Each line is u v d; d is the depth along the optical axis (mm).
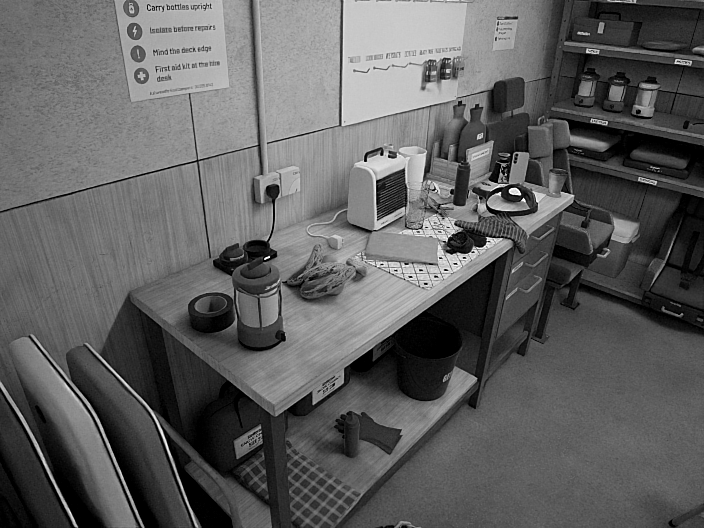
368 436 1849
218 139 1447
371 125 1948
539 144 2429
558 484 1897
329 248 1652
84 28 1077
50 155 1118
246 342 1172
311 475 1687
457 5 2075
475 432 2126
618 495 1852
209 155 1443
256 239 1701
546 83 3090
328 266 1394
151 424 941
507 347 2644
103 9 1092
